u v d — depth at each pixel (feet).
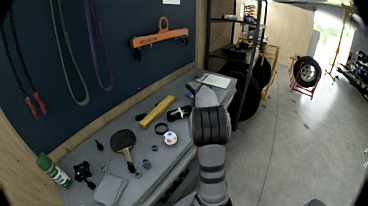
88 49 1.828
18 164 1.083
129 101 3.071
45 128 1.518
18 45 0.772
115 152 2.109
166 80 3.977
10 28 0.635
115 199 1.423
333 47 28.182
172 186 3.562
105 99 2.455
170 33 3.019
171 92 3.615
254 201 3.585
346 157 3.726
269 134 5.975
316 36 10.321
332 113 6.790
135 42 2.341
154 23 2.769
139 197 1.531
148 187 1.657
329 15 15.765
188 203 1.568
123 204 1.424
